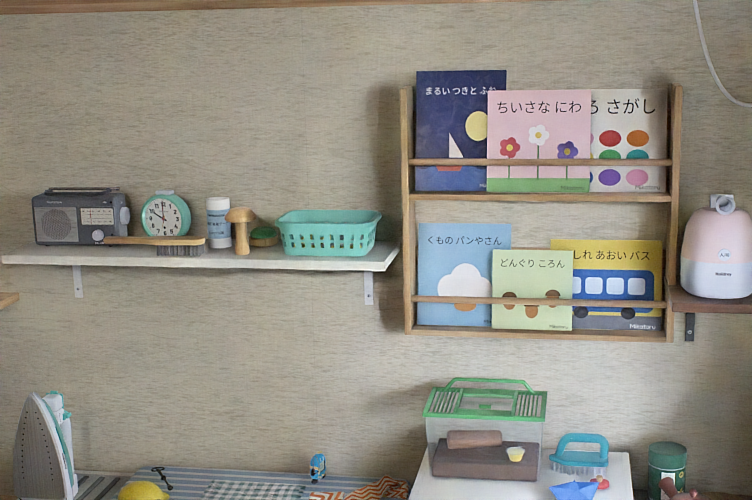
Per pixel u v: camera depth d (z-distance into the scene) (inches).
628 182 83.43
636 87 83.70
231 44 88.65
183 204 89.20
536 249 87.47
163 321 95.11
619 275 85.83
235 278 93.03
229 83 89.39
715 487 89.47
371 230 85.35
